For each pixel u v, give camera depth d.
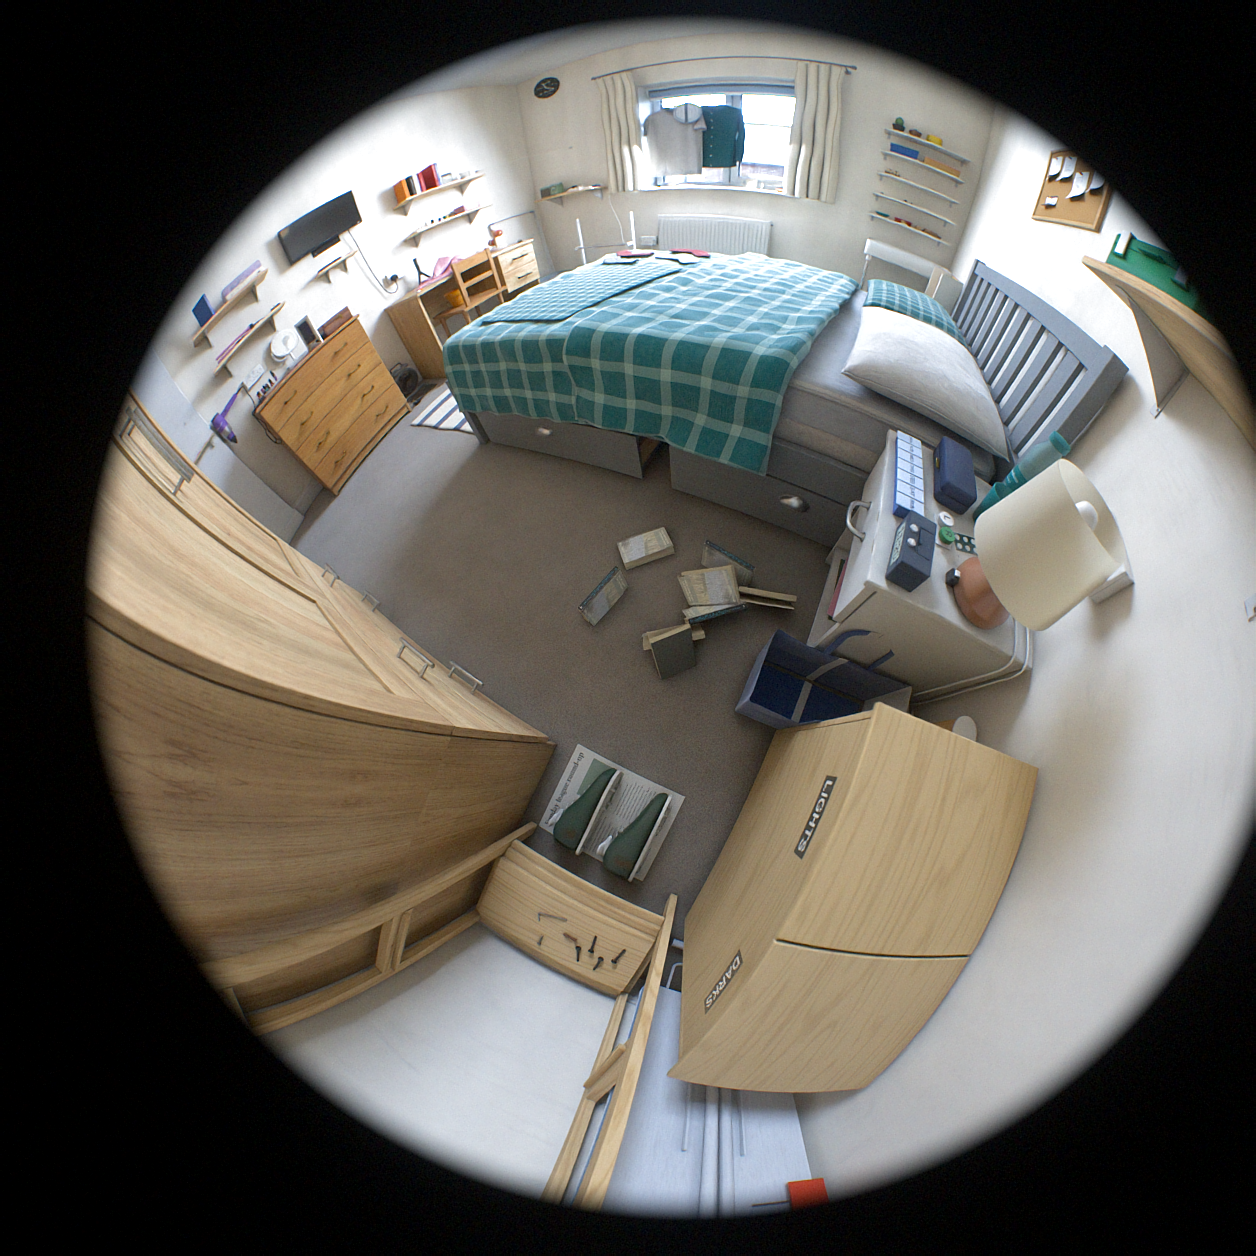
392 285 1.004
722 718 0.926
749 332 0.671
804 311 0.745
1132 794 0.126
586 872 0.765
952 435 0.606
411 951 0.313
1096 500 0.223
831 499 0.916
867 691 0.853
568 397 0.909
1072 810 0.215
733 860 0.632
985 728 0.495
